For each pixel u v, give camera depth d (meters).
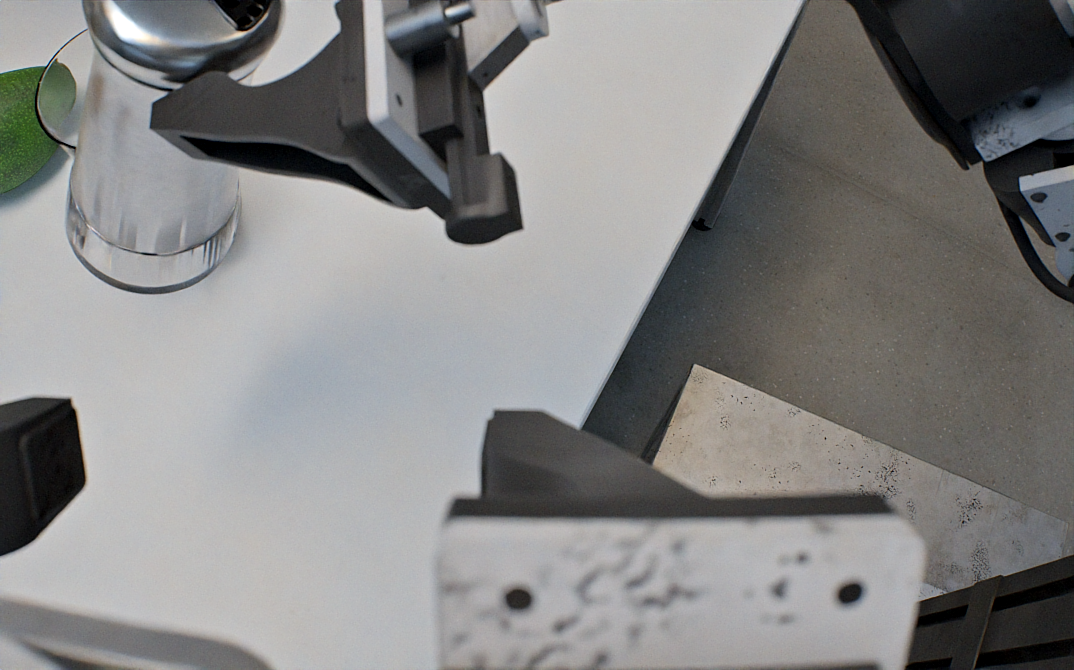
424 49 0.185
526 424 0.140
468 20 0.191
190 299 0.497
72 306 0.492
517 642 0.075
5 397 0.467
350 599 0.435
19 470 0.131
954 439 1.285
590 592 0.074
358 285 0.505
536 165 0.543
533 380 0.487
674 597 0.074
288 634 0.426
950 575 0.736
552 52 0.580
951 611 0.459
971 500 0.765
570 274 0.514
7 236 0.509
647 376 1.307
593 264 0.517
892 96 1.548
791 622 0.075
